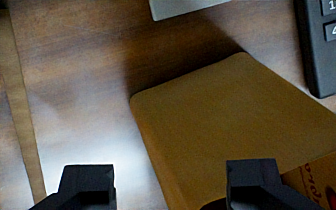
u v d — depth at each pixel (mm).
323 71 706
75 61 670
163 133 581
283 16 709
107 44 673
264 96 588
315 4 680
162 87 686
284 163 474
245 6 695
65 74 672
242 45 708
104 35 669
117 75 686
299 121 524
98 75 681
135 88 695
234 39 704
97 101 689
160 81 699
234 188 184
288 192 179
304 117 526
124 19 669
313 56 699
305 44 704
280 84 596
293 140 500
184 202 512
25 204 706
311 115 524
